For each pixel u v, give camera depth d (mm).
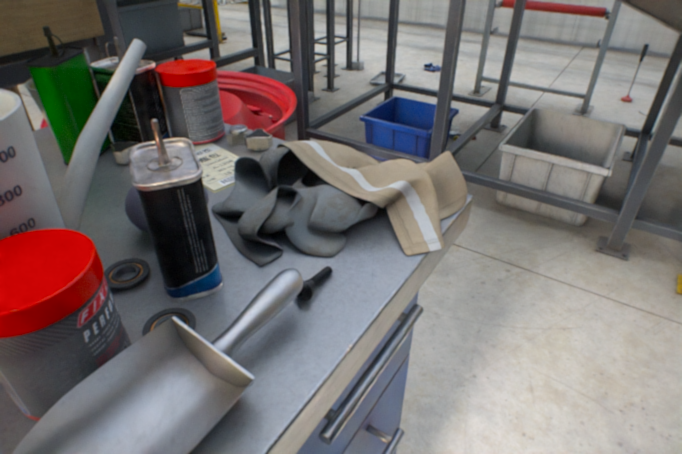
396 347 412
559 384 1275
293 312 350
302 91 2259
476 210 2030
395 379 630
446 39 1741
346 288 373
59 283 235
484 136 2714
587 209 1764
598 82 3625
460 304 1538
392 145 2320
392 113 2608
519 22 2442
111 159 569
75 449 246
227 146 601
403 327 428
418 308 449
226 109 1880
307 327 337
